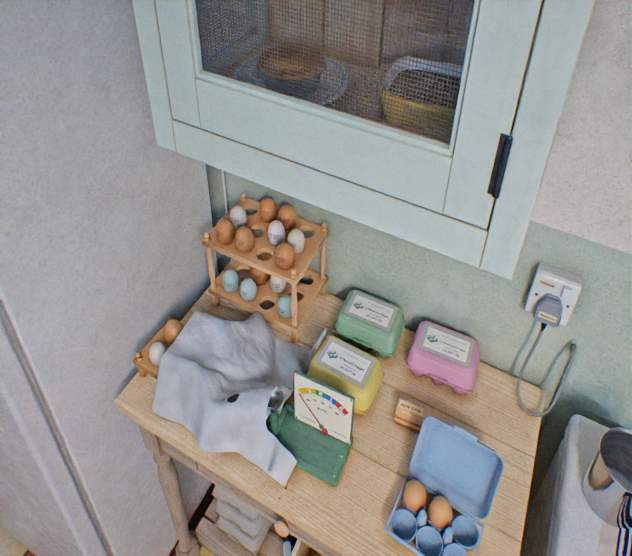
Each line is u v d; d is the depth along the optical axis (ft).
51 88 2.767
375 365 3.565
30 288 2.972
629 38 2.520
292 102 2.263
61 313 3.235
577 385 3.660
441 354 3.640
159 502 4.978
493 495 2.955
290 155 2.400
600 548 2.843
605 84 2.666
